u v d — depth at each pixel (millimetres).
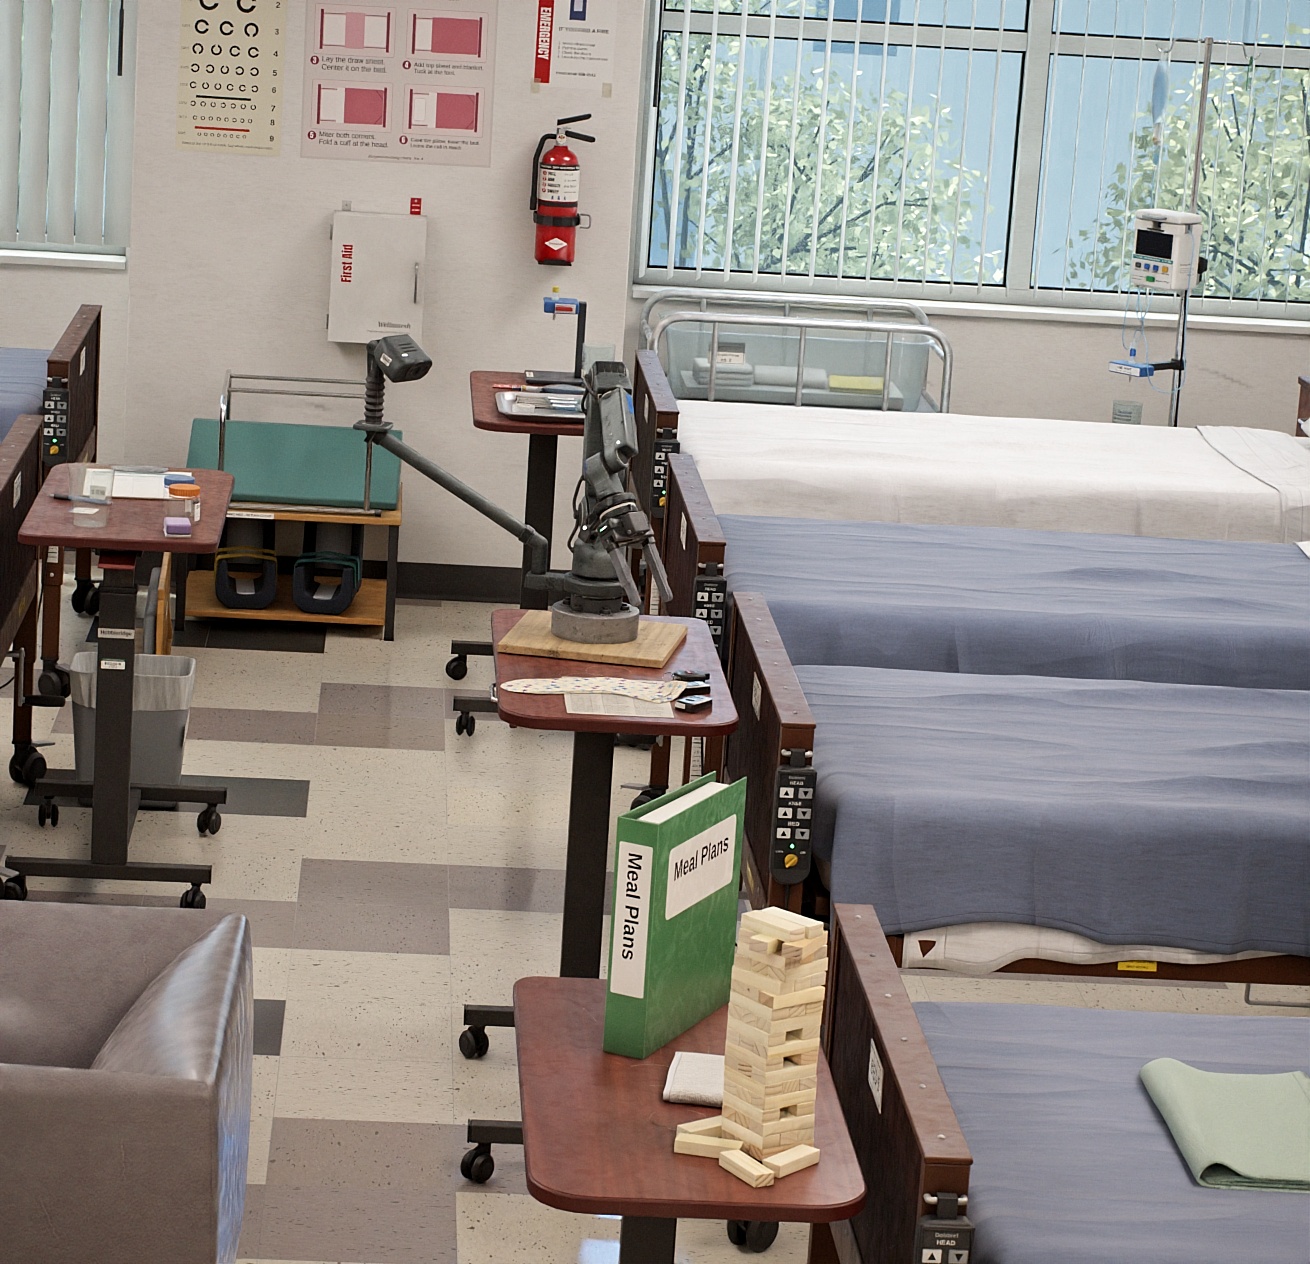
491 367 10115
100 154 10257
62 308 10417
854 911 4901
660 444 8621
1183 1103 4500
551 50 9937
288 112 9936
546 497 9263
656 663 6152
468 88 9947
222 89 9912
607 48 9944
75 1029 4854
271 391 9702
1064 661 7166
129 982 4880
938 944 5758
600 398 6161
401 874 7690
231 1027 4581
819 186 10409
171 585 10188
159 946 4913
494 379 9158
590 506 6224
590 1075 4449
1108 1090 4641
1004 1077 4661
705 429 9136
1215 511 8755
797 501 8692
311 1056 6580
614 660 6163
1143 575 7568
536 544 6307
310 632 9763
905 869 5717
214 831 7872
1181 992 7249
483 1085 6490
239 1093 4658
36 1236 4344
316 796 8226
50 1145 4324
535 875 7743
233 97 9918
